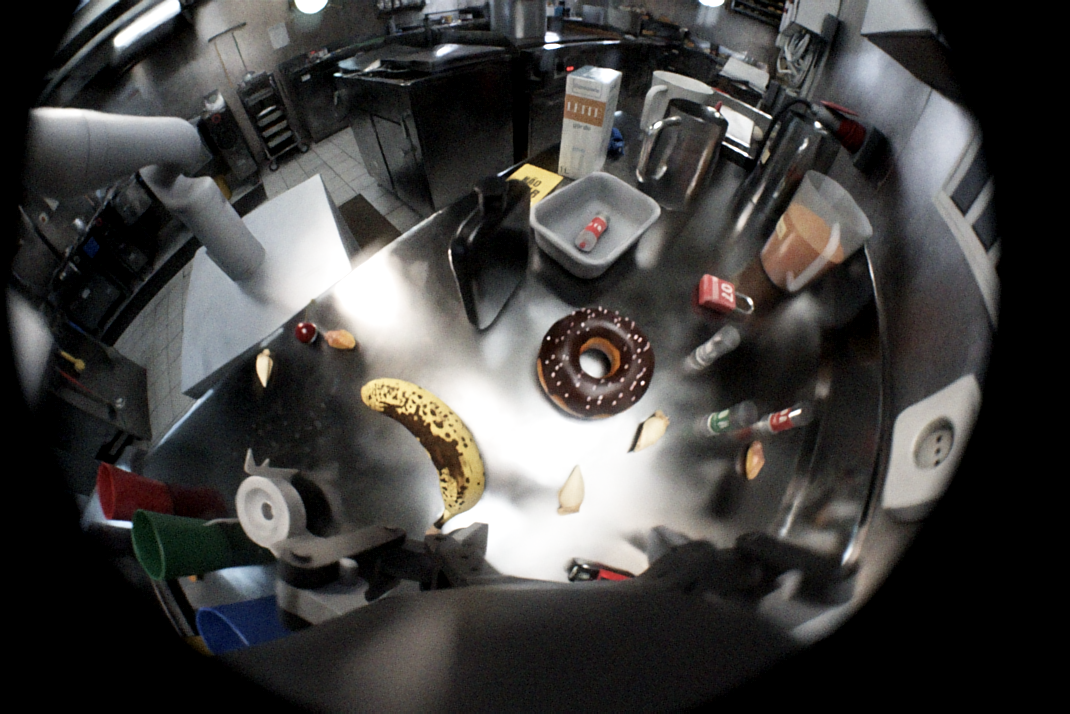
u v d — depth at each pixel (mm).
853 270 220
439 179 1279
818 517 81
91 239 792
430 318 289
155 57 912
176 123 207
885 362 107
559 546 152
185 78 1347
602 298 297
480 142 1328
